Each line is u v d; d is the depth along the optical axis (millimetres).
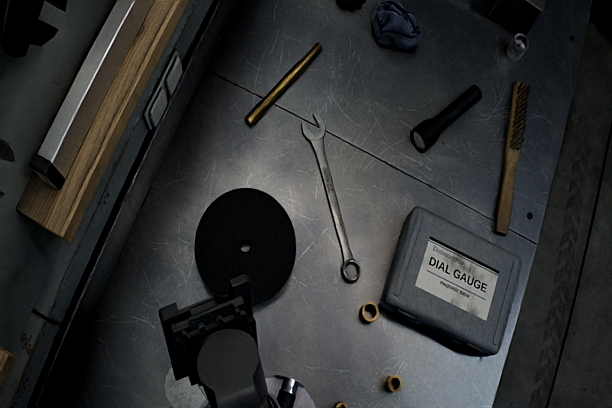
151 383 953
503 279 981
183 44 950
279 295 1009
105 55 640
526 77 1160
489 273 980
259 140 1074
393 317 1017
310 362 986
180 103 1031
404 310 961
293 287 1015
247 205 1017
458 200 1081
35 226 701
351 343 1000
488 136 1119
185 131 1066
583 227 2066
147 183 1013
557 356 1941
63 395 934
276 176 1060
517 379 1910
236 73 1103
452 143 1108
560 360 1938
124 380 950
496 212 1073
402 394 986
